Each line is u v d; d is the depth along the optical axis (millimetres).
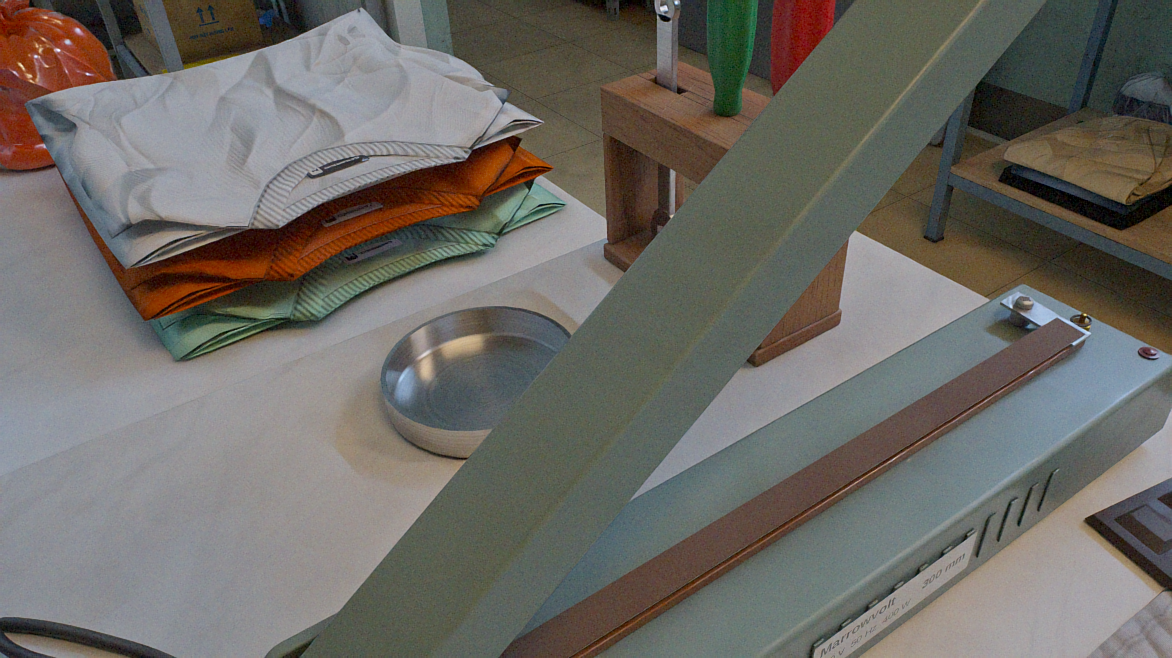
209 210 633
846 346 522
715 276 238
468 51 3352
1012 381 392
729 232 243
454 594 236
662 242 254
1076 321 427
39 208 849
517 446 248
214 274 628
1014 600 377
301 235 688
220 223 621
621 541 337
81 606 399
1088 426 376
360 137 741
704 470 365
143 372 634
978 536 360
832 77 248
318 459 467
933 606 377
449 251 731
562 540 240
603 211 2306
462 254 743
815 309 515
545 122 2784
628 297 251
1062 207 1816
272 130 747
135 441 486
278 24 3077
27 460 565
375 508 437
